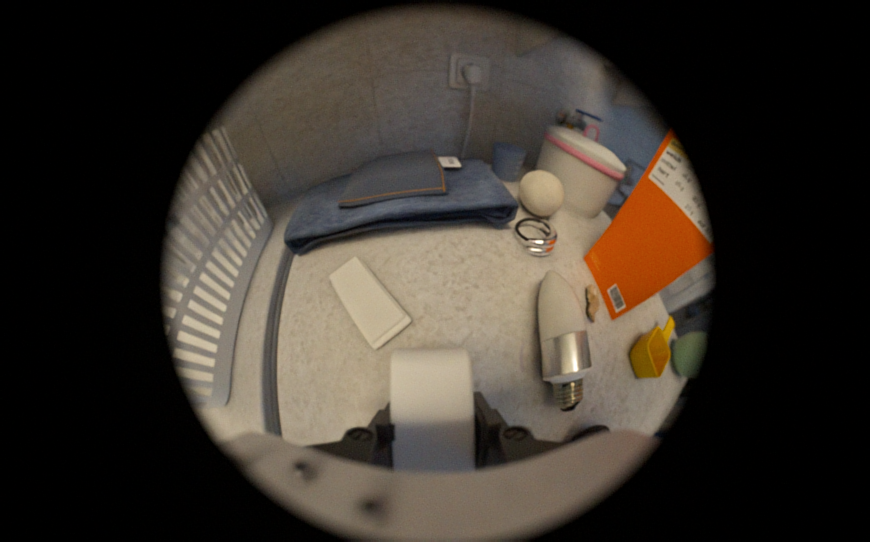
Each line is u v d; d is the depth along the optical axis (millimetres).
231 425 68
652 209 76
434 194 184
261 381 112
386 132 274
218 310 106
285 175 267
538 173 186
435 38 115
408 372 65
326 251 199
